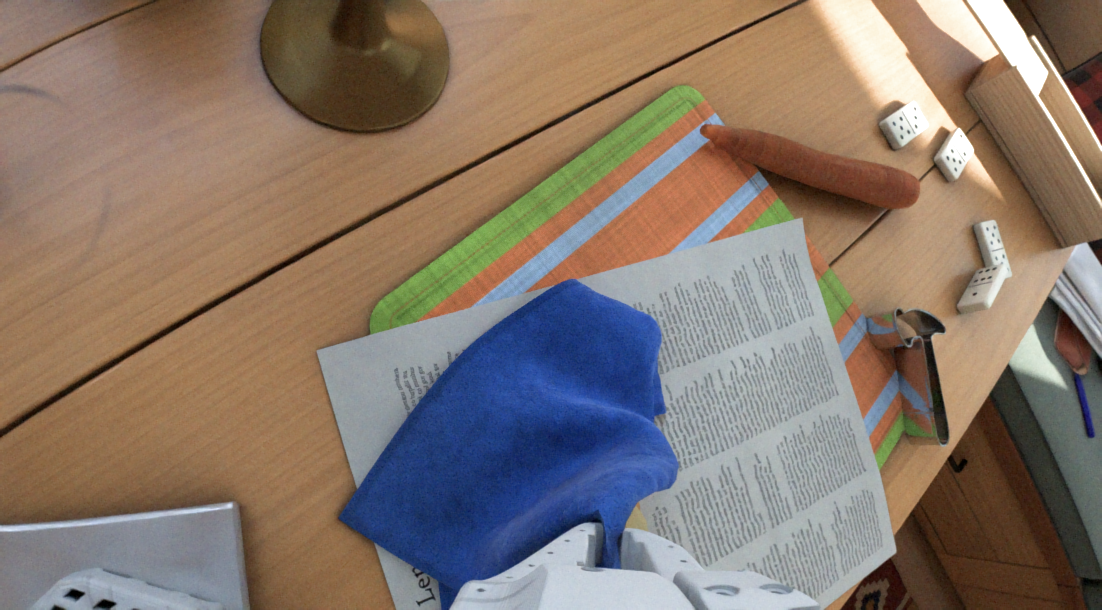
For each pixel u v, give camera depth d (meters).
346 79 0.257
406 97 0.271
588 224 0.298
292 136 0.253
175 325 0.225
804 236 0.347
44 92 0.216
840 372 0.342
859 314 0.359
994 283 0.392
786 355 0.329
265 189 0.245
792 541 0.306
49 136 0.214
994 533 1.098
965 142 0.440
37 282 0.204
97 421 0.204
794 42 0.393
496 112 0.294
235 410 0.224
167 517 0.199
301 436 0.232
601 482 0.184
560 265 0.287
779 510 0.306
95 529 0.189
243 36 0.253
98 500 0.199
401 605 0.232
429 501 0.238
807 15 0.406
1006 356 0.420
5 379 0.193
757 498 0.303
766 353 0.323
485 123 0.291
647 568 0.148
